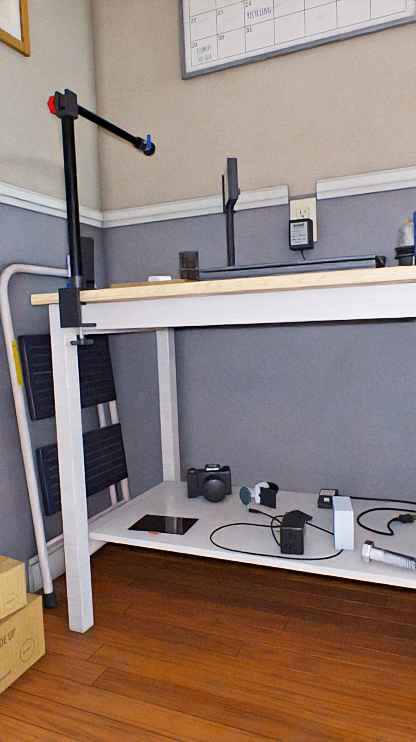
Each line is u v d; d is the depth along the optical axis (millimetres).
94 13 1648
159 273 1638
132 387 1714
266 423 1541
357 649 1105
